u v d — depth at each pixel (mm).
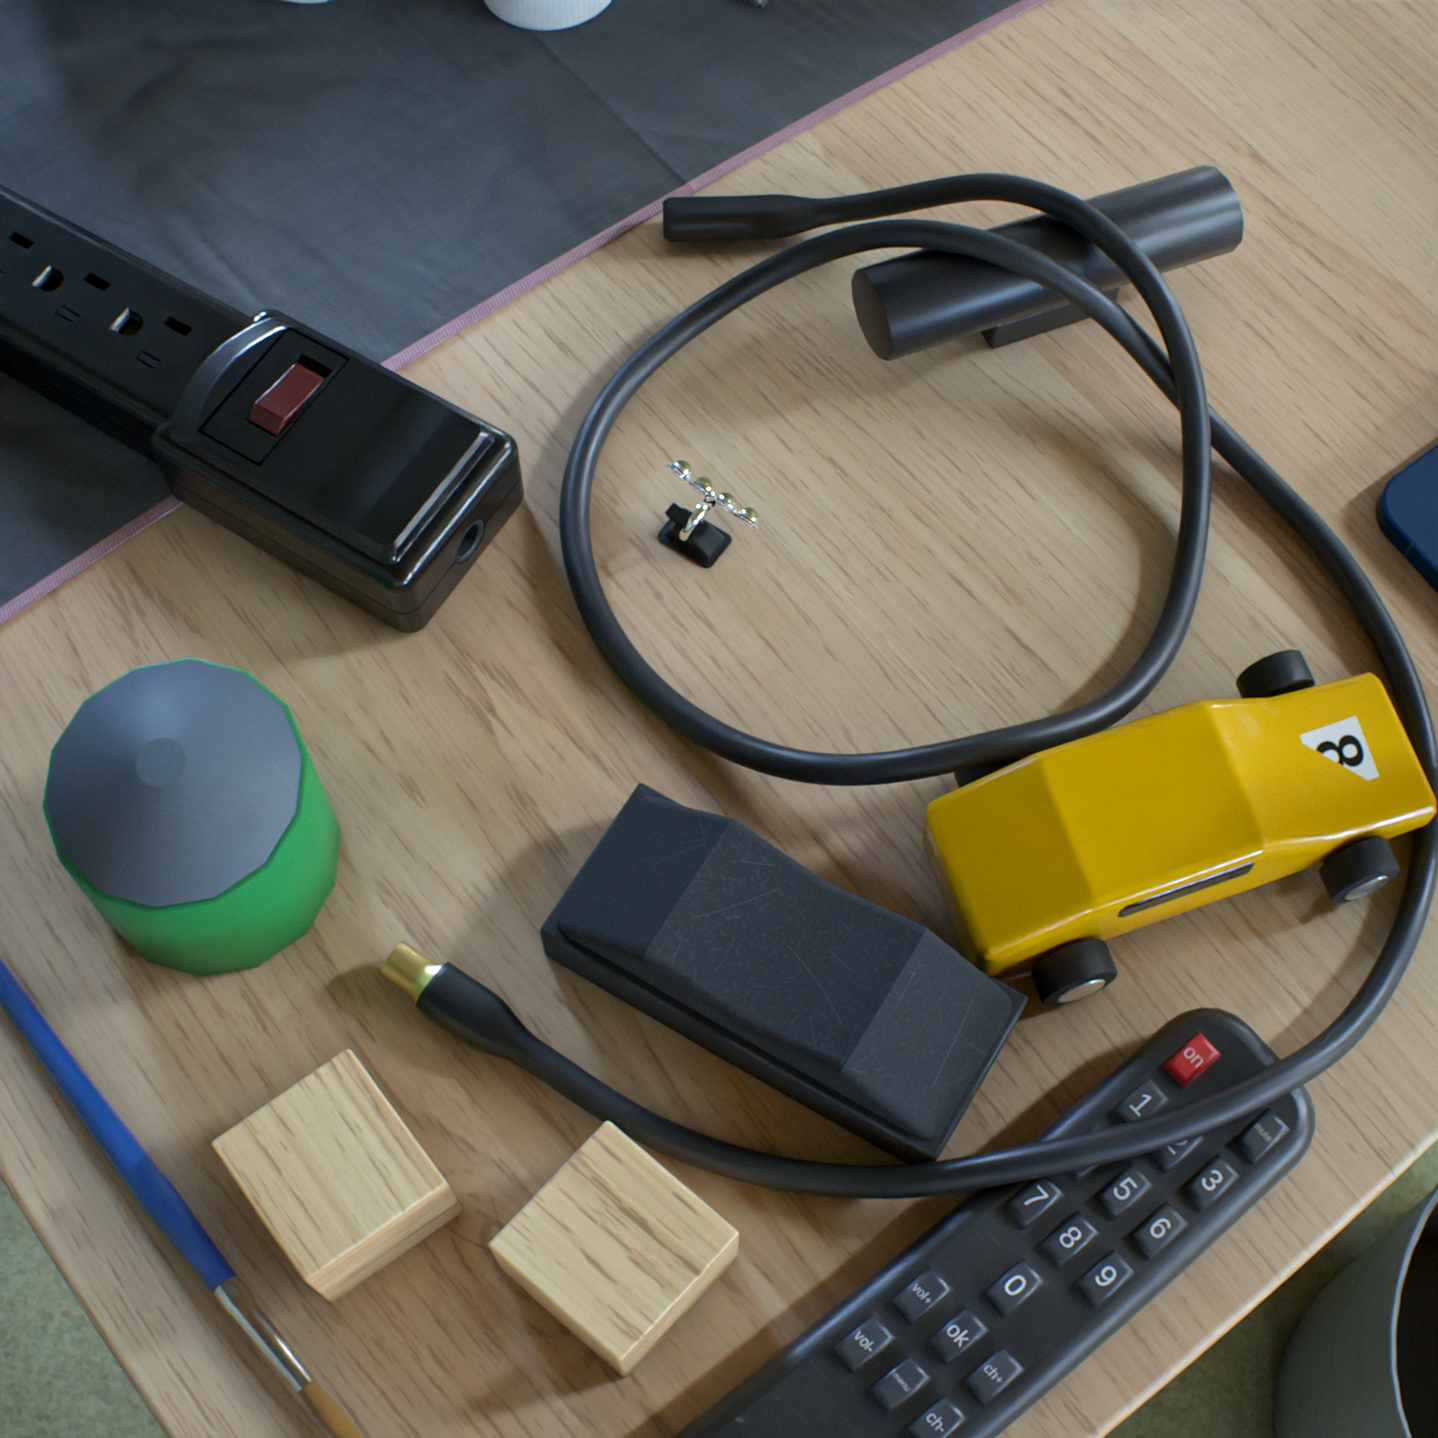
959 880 459
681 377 546
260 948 464
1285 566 523
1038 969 460
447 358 549
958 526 527
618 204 572
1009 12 609
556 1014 468
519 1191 449
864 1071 431
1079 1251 427
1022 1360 417
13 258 531
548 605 515
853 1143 455
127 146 583
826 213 556
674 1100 459
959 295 519
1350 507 531
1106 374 549
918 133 587
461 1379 430
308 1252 411
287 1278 439
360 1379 429
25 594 515
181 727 440
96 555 520
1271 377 549
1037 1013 469
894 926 444
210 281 560
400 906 479
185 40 603
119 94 593
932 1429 408
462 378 546
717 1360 433
